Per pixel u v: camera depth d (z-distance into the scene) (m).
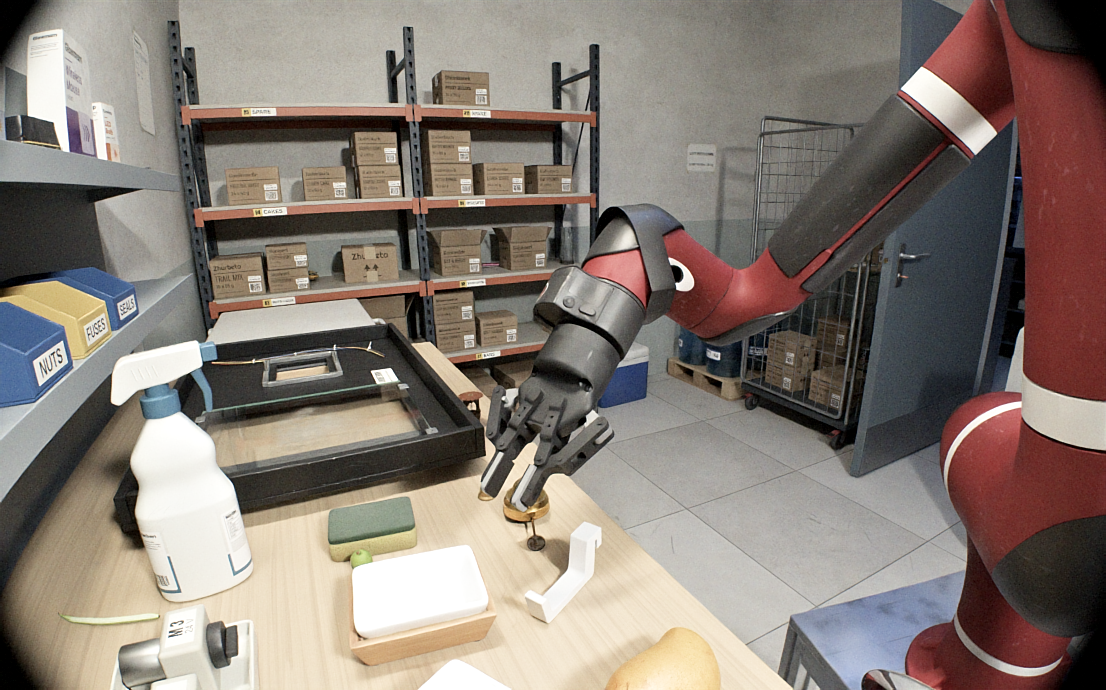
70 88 0.619
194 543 0.492
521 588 0.533
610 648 0.456
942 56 0.397
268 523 0.641
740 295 0.558
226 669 0.420
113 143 0.808
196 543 0.493
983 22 0.353
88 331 0.524
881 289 2.152
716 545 1.970
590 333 0.503
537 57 2.911
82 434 0.847
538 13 2.849
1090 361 0.259
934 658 0.583
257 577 0.544
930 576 1.718
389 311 2.518
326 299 2.324
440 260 2.582
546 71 2.953
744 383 3.155
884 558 1.835
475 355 2.696
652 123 3.326
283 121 2.425
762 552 1.918
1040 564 0.305
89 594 0.498
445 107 2.334
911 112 0.415
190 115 1.923
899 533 1.968
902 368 2.317
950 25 1.941
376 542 0.579
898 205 0.448
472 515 0.658
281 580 0.541
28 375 0.381
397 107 2.254
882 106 0.447
